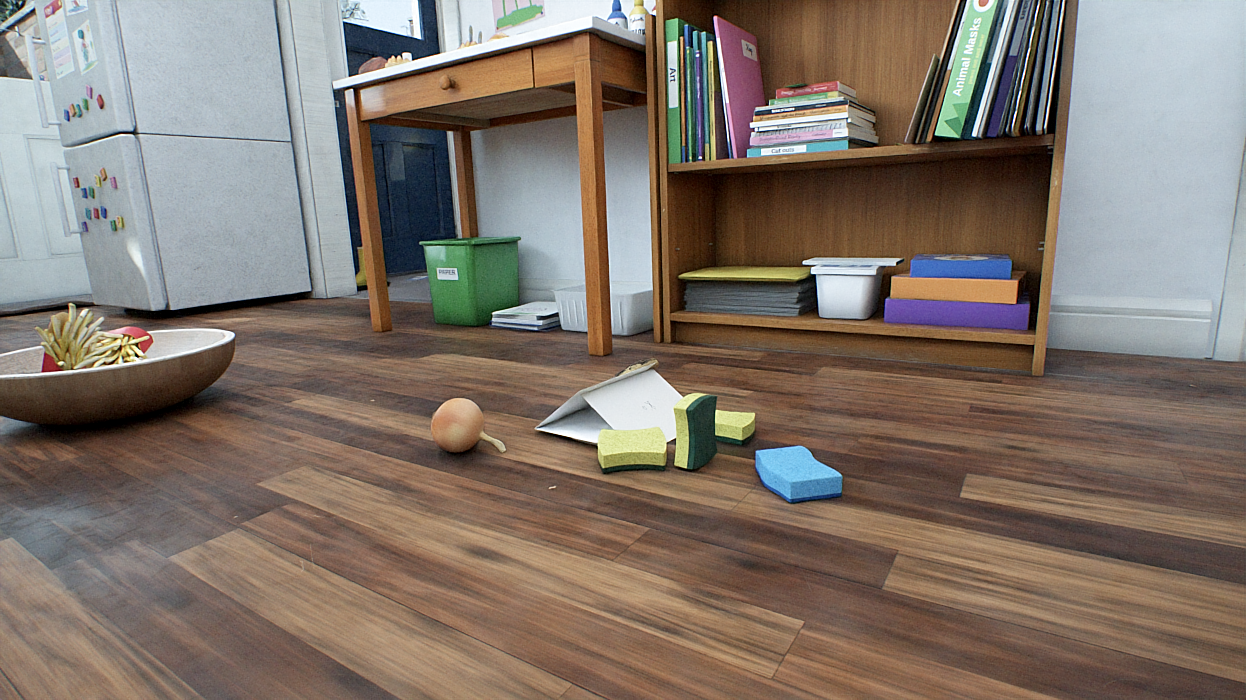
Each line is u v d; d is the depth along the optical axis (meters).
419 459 0.901
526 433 0.990
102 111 2.269
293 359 1.606
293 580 0.605
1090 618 0.499
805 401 1.090
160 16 2.295
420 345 1.715
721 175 1.728
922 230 1.484
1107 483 0.731
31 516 0.762
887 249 1.535
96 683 0.472
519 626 0.525
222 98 2.500
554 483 0.802
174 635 0.527
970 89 1.098
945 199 1.445
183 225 2.427
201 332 1.371
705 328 1.577
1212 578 0.541
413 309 2.408
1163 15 1.189
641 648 0.492
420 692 0.455
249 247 2.642
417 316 2.229
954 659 0.463
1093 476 0.751
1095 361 1.263
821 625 0.509
